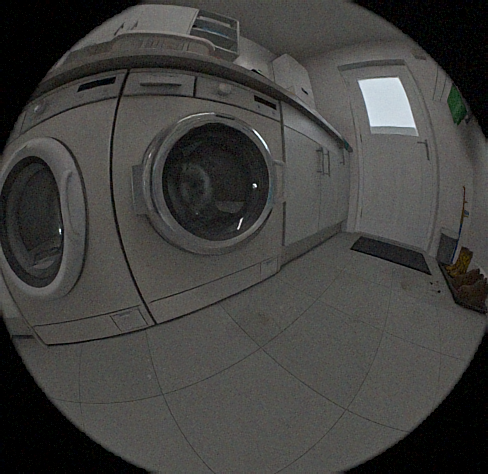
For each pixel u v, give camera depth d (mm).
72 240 150
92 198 207
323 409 123
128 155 240
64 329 135
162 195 290
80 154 151
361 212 1233
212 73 270
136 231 300
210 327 407
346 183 1097
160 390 170
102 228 240
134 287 316
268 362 283
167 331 368
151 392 155
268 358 296
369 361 198
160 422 82
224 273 501
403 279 468
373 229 1162
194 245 362
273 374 246
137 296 324
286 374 241
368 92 646
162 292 373
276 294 564
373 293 457
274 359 291
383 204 1019
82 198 180
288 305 495
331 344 301
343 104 898
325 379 201
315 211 783
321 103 1083
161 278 365
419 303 282
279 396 184
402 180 782
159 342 319
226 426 110
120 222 269
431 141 349
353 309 410
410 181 710
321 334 346
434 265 447
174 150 285
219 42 376
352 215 1262
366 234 1230
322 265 754
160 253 352
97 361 159
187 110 286
